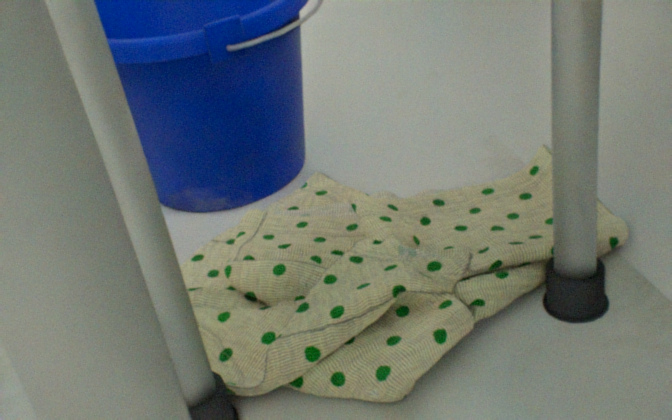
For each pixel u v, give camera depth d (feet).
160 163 2.250
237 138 2.189
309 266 1.843
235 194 2.293
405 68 2.898
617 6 1.916
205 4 2.547
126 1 2.463
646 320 1.703
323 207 2.218
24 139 0.392
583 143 1.532
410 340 1.626
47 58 0.395
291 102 2.274
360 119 2.673
